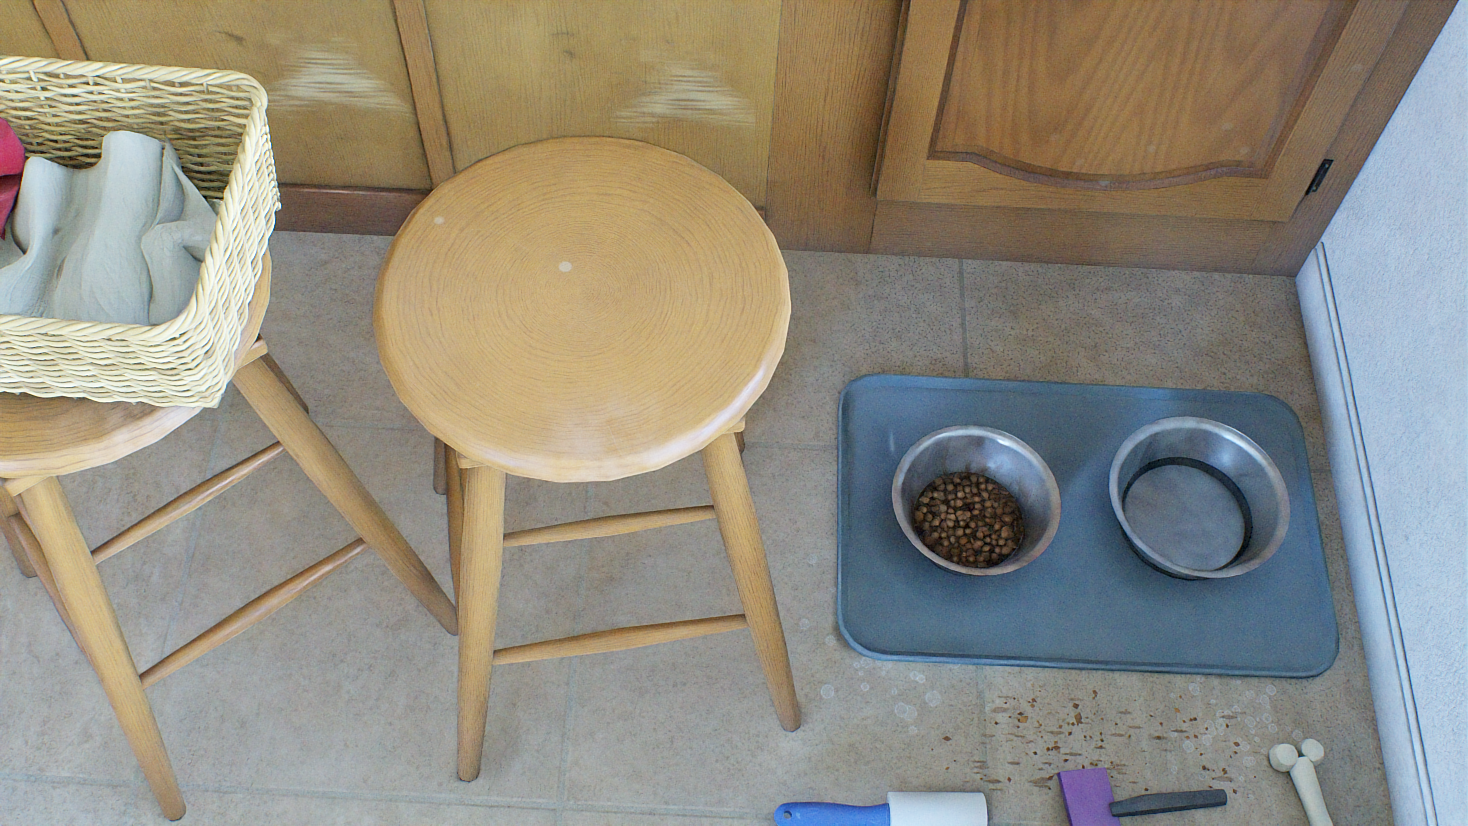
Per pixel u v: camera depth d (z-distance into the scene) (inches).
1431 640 62.50
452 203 49.27
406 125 71.42
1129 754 65.44
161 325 40.45
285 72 68.58
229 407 72.75
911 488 70.42
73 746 63.96
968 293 77.71
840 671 66.96
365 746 64.46
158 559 68.55
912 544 70.15
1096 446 73.18
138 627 66.83
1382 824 64.18
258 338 48.44
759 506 71.02
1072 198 73.02
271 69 68.44
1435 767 61.51
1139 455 71.11
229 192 42.89
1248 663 67.67
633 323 47.22
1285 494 69.07
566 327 47.07
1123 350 76.24
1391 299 67.96
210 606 67.47
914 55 65.20
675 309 47.54
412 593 63.43
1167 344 76.53
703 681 66.50
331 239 78.08
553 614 67.87
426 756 64.33
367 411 72.91
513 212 49.26
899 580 69.19
